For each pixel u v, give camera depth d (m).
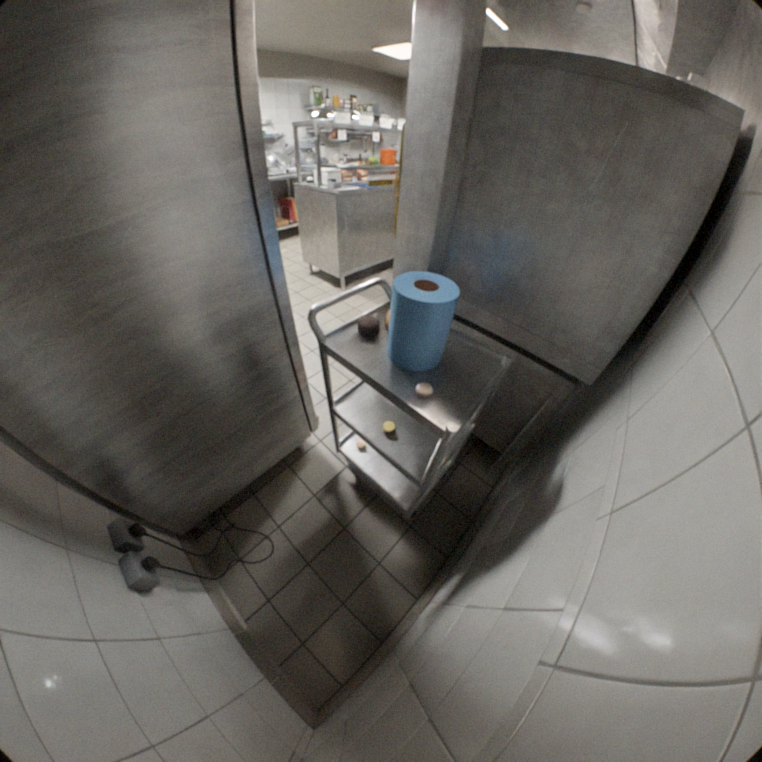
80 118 0.200
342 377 1.664
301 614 0.810
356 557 0.971
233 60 0.308
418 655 0.480
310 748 0.378
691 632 0.082
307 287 2.484
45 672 0.113
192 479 0.770
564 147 0.436
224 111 0.353
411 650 0.544
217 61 0.285
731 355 0.183
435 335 0.569
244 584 0.858
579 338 0.643
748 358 0.153
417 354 0.605
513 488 0.915
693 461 0.182
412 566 0.955
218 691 0.387
